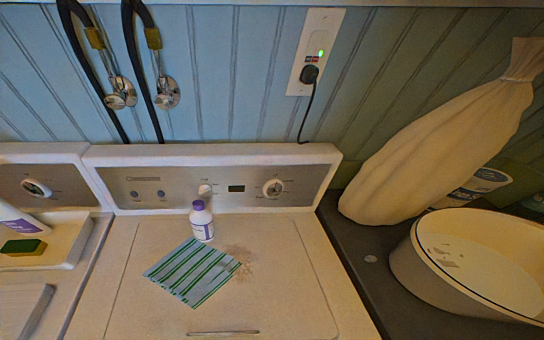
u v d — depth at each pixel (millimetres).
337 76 360
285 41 314
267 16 288
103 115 410
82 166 436
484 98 272
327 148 436
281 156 417
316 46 318
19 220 418
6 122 415
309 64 337
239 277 411
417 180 360
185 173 439
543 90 393
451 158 326
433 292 337
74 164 431
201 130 447
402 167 358
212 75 352
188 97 383
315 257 452
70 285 403
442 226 432
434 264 305
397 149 361
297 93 380
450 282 292
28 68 334
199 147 435
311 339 335
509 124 282
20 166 430
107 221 524
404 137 348
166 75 347
